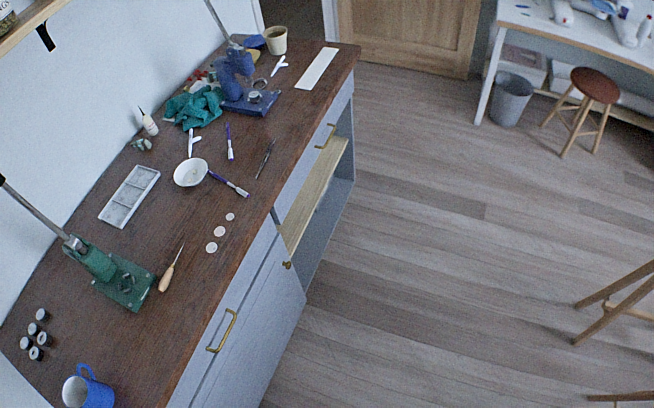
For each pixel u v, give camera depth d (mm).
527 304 1520
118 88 982
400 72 2559
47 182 836
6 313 766
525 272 1609
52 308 767
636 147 1965
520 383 1327
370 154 2125
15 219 760
